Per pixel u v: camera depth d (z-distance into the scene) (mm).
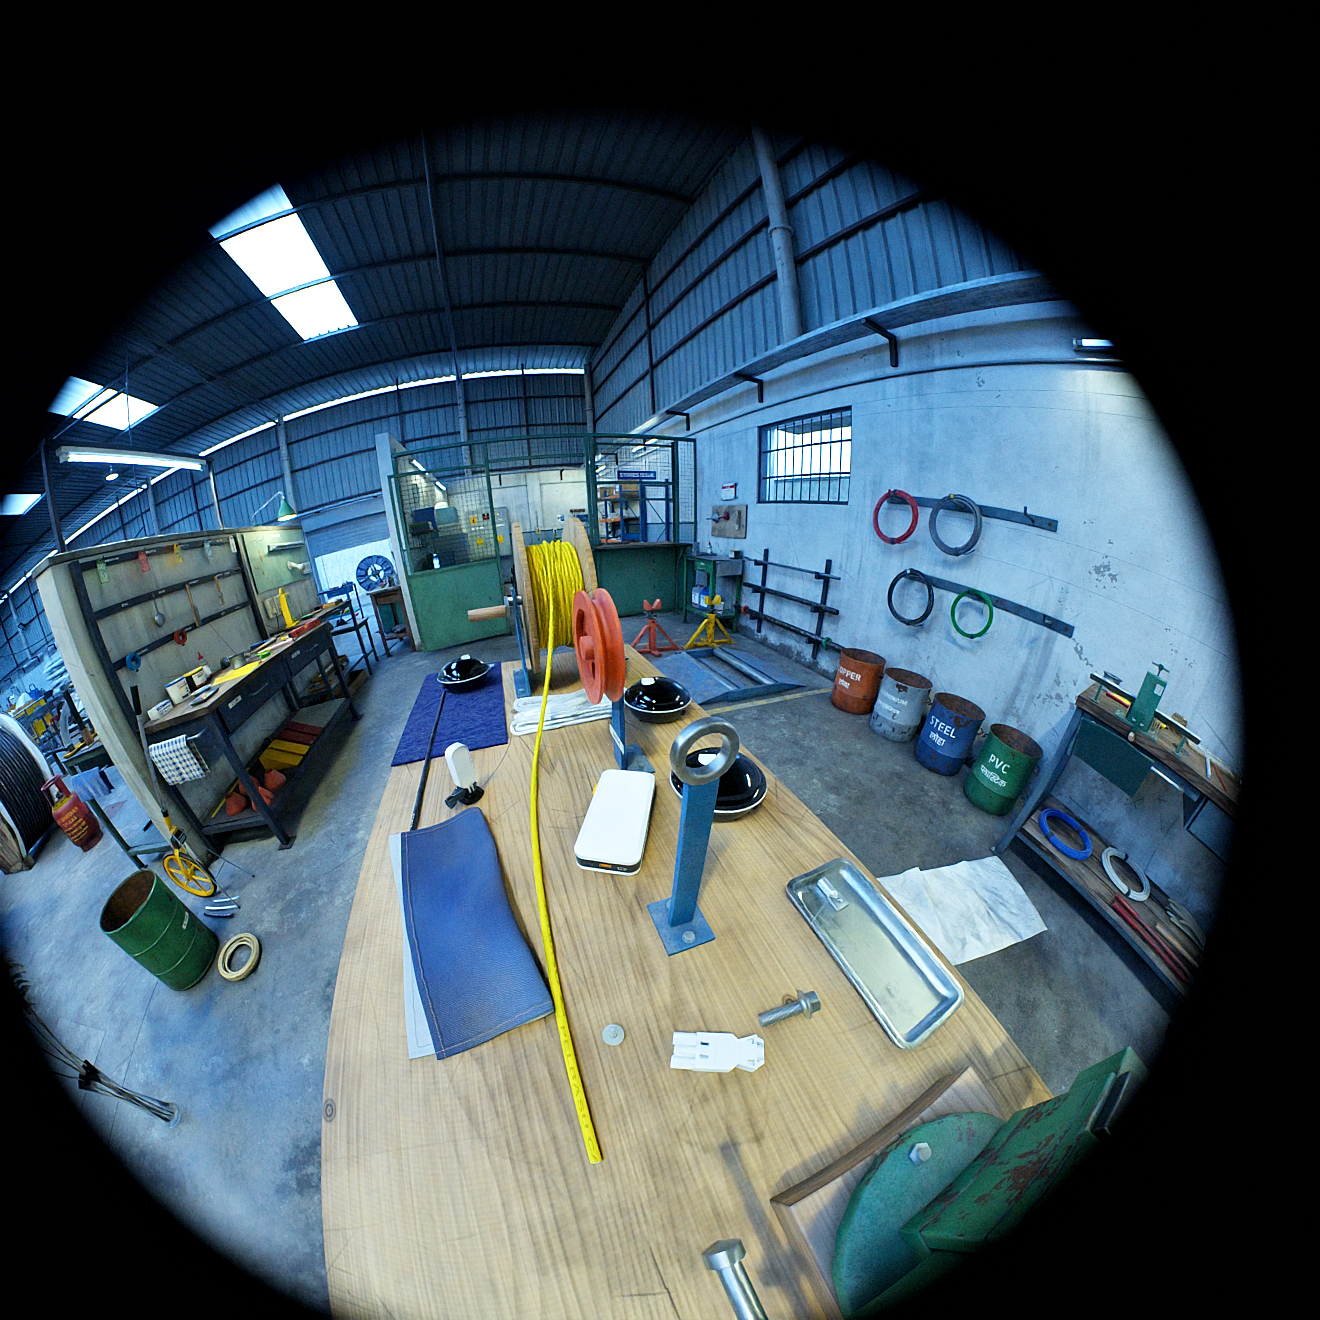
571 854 427
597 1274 93
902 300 821
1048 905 874
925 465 1477
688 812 249
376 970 295
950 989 217
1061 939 732
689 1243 109
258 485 5842
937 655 1845
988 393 875
